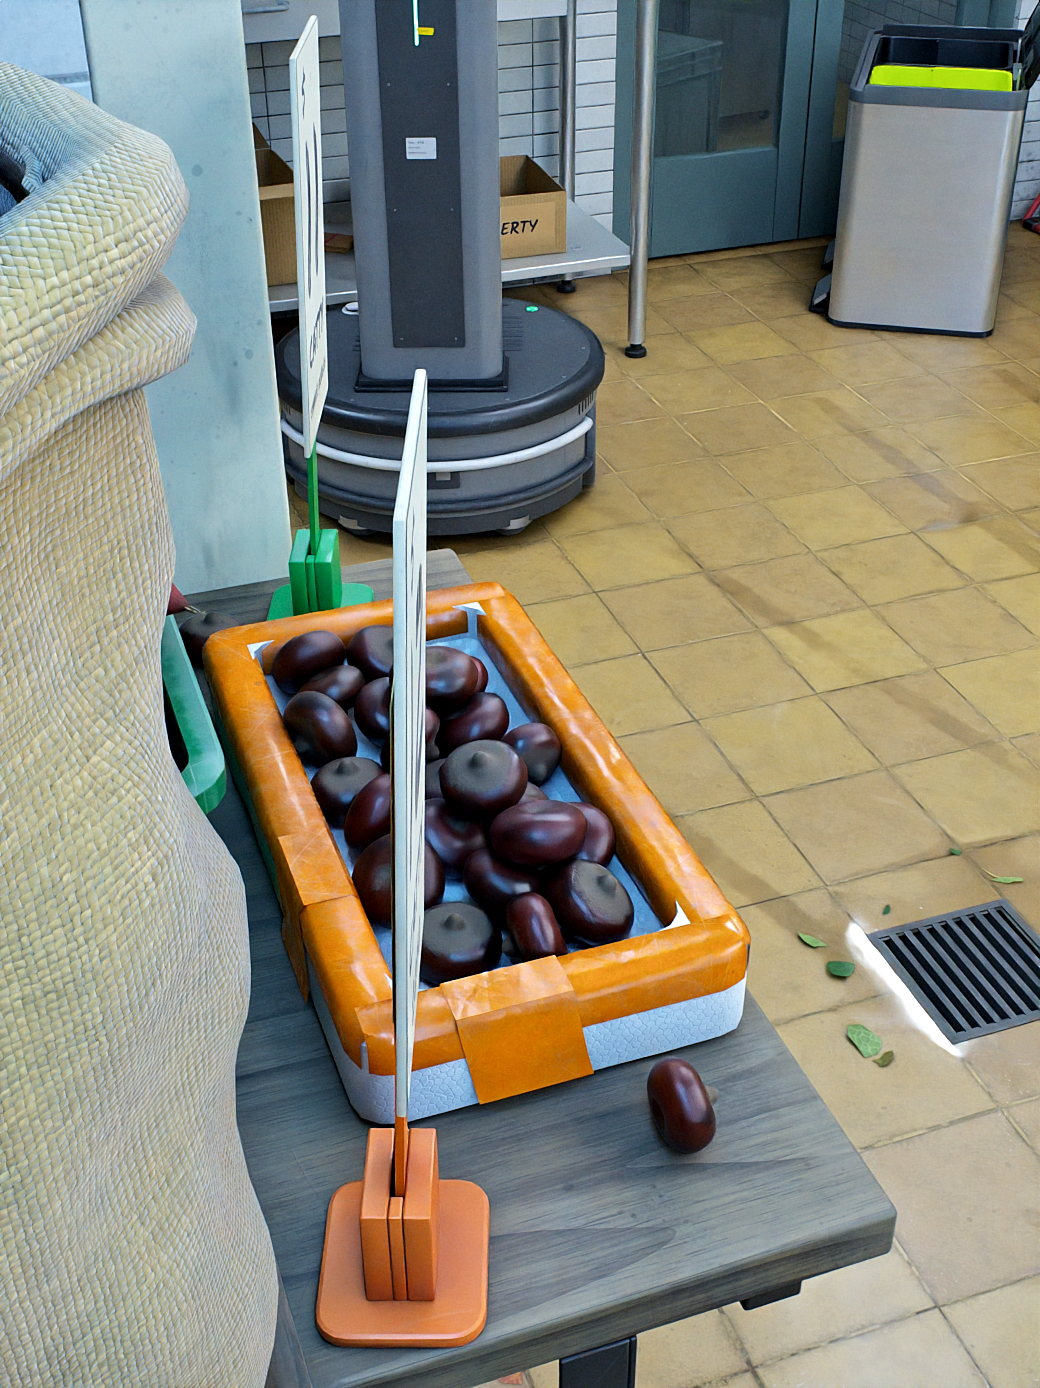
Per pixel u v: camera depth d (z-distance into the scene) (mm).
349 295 3359
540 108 3791
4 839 322
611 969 664
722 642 2664
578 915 695
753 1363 1592
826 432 3309
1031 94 4197
